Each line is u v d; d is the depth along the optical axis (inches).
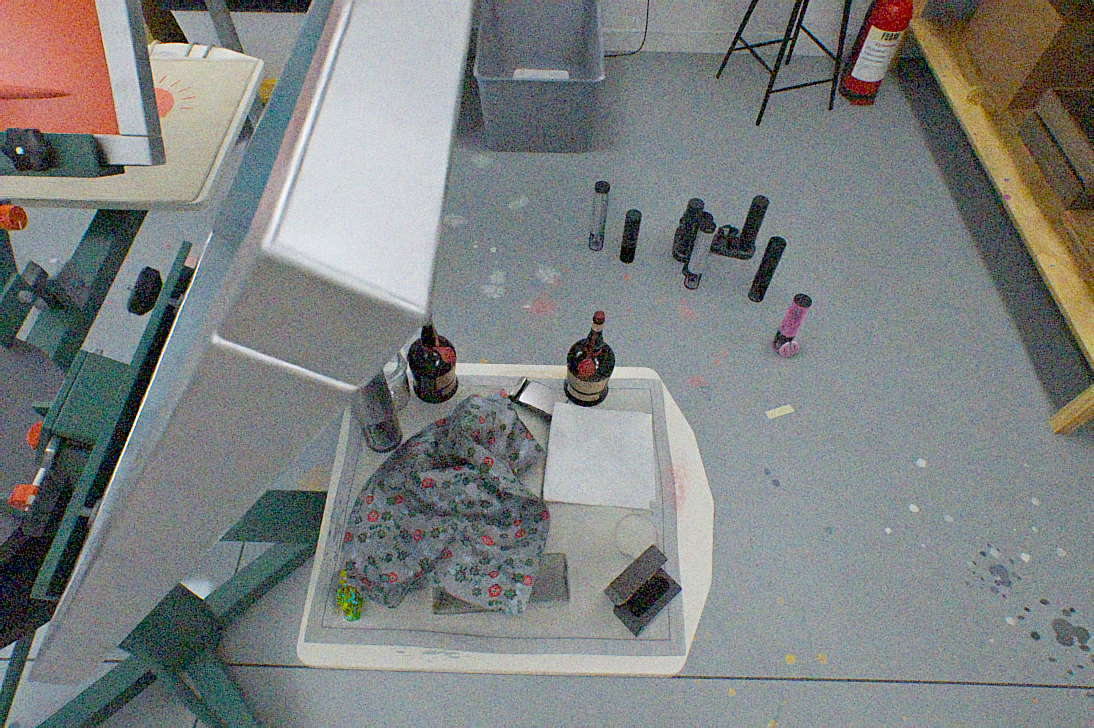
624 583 28.43
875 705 58.73
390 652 29.27
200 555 11.05
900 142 102.44
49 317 42.51
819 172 98.37
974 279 86.84
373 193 6.09
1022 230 79.70
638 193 95.47
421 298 5.85
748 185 96.63
